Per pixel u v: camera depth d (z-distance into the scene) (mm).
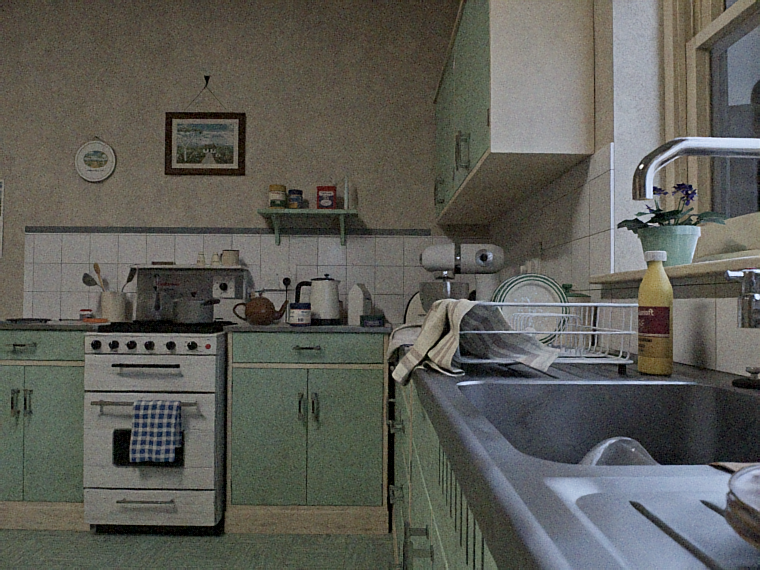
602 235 1504
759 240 1132
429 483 934
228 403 2534
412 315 2807
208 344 2431
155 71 3069
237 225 3057
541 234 2065
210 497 2425
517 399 855
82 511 2512
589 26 1583
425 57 3085
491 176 1875
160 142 3061
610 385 858
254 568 2184
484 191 2131
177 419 2392
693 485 379
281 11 3082
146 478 2420
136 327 2487
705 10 1390
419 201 3069
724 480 382
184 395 2428
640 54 1456
